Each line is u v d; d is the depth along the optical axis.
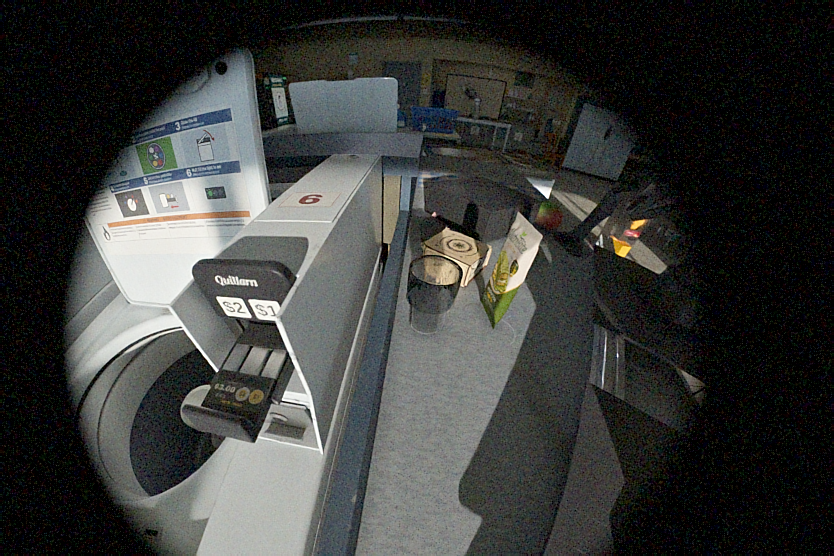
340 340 0.309
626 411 0.272
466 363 0.380
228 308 0.195
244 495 0.241
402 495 0.258
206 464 0.270
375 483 0.267
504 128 5.579
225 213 0.313
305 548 0.218
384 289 0.363
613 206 0.517
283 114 4.472
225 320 0.217
